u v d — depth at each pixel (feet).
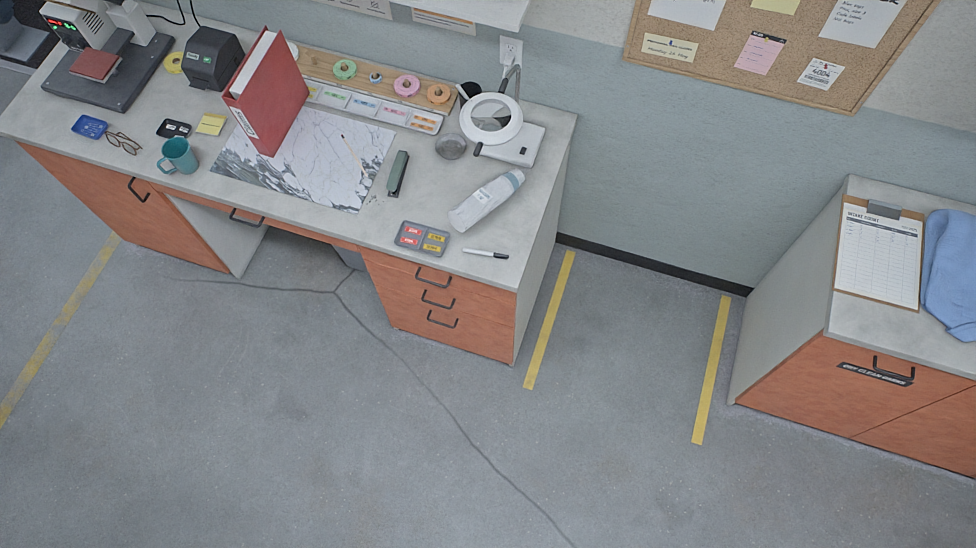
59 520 8.219
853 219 6.275
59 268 9.682
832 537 8.001
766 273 8.625
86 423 8.721
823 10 5.057
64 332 9.262
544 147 6.889
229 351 9.108
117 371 9.012
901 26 4.963
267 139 6.647
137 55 7.362
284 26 7.415
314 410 8.747
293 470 8.428
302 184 6.731
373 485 8.336
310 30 7.327
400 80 7.165
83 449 8.579
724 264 8.769
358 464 8.447
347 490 8.316
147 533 8.139
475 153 5.462
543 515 8.156
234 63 7.297
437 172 6.780
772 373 7.172
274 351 9.098
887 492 8.207
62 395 8.884
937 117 5.611
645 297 9.349
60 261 9.730
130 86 7.179
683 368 8.909
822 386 7.043
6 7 10.718
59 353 9.133
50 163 7.651
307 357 9.054
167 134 7.020
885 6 4.862
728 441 8.496
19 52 11.396
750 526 8.067
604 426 8.601
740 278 8.947
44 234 9.924
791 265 7.632
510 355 8.313
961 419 6.646
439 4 5.266
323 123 7.048
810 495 8.206
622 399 8.745
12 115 7.170
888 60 5.246
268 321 9.284
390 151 6.897
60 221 10.014
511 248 6.402
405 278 7.148
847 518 8.088
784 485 8.261
